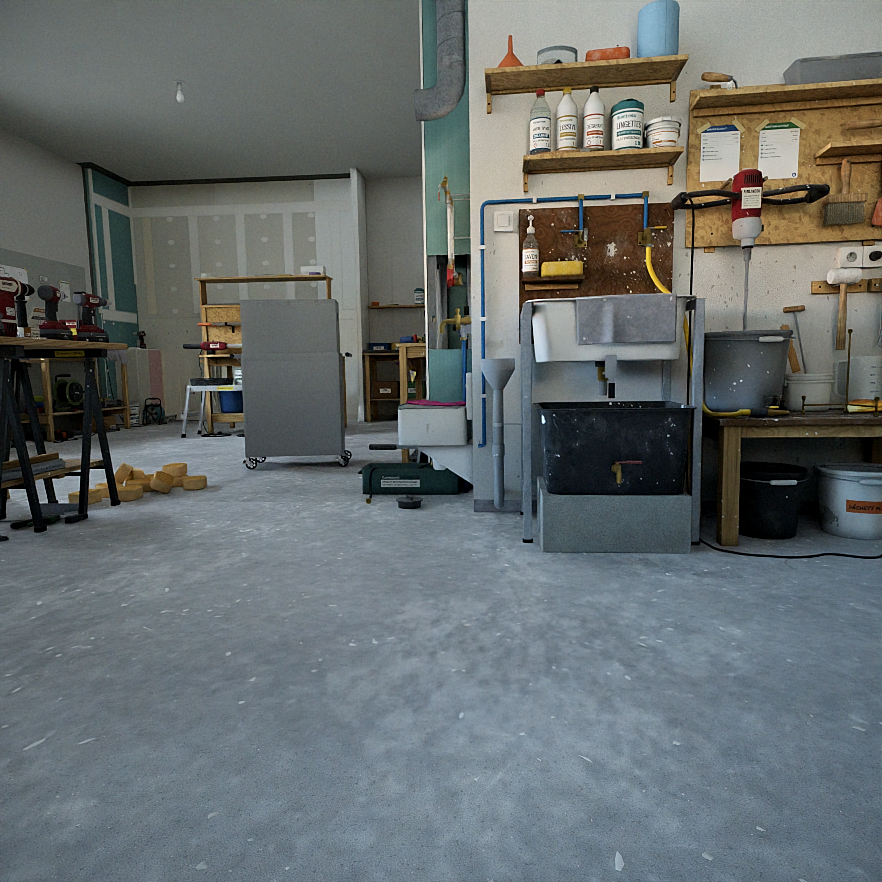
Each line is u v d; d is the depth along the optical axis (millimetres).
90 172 7591
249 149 6987
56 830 963
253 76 5269
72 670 1467
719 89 2651
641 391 2834
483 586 1960
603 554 2271
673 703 1278
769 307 2748
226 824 963
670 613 1731
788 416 2381
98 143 6787
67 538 2623
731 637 1578
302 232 8176
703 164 2683
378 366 8316
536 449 2903
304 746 1152
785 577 2010
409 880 853
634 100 2607
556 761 1097
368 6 4284
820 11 2622
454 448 3031
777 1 2633
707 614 1722
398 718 1236
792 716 1230
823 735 1169
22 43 4754
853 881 849
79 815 993
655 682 1361
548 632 1618
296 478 3946
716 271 2754
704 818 960
